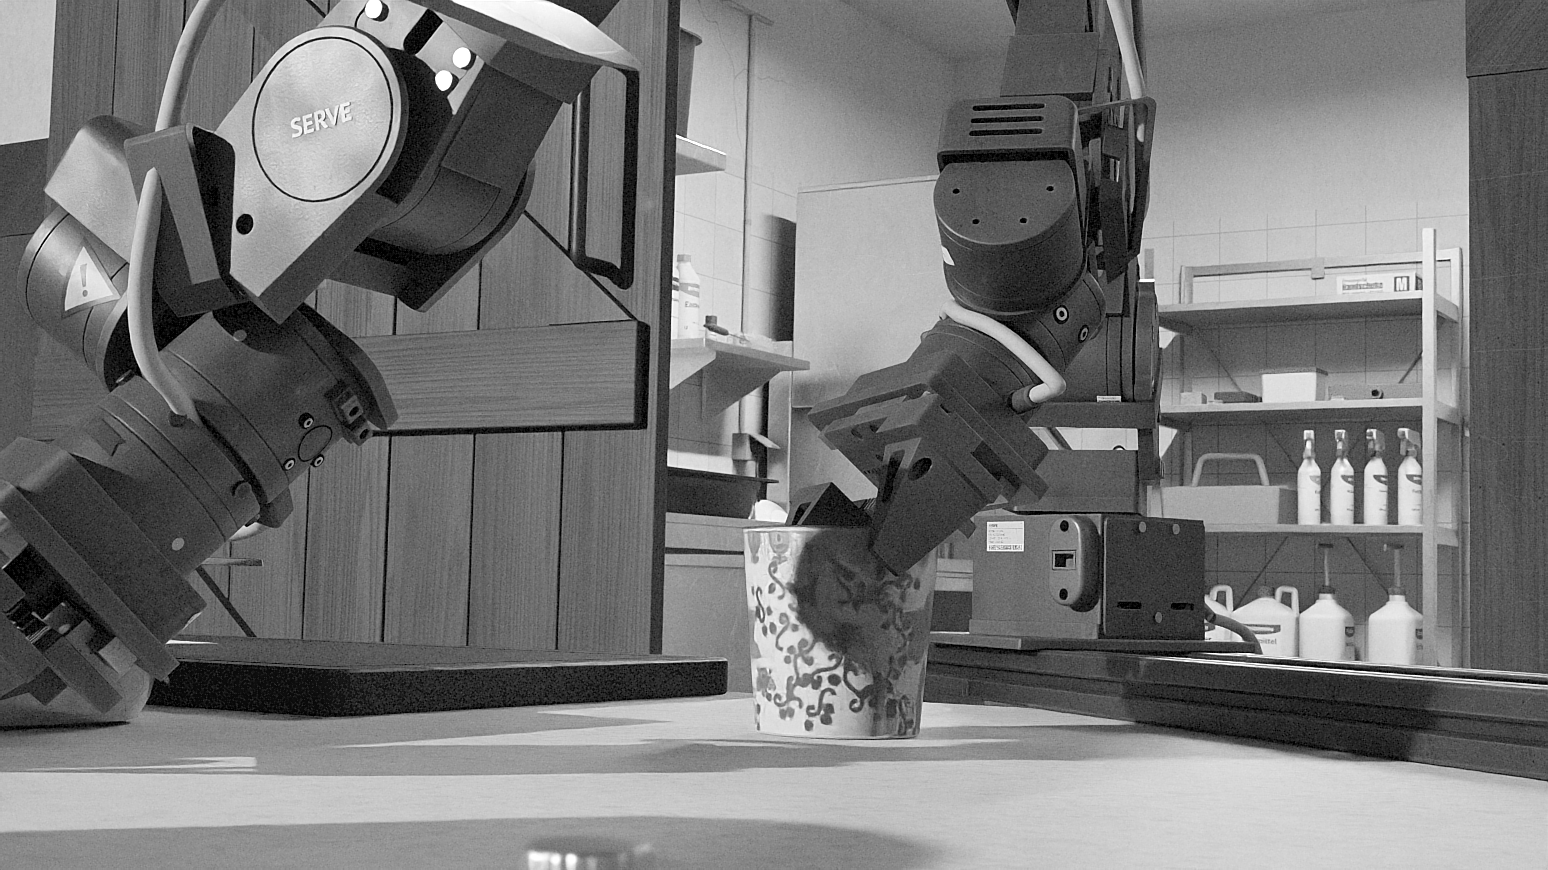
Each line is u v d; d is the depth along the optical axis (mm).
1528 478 1835
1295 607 5829
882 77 6309
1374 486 5636
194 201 582
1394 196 5950
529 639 2361
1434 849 469
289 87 581
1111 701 954
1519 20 1869
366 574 2499
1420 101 5932
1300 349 6061
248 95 586
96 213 623
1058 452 1093
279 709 851
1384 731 748
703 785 582
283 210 578
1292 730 806
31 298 637
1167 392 6269
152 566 574
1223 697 868
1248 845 468
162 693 887
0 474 592
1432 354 5504
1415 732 730
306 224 575
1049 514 1116
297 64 581
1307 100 6109
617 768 630
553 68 592
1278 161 6142
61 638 567
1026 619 1090
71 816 468
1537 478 1831
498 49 567
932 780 615
